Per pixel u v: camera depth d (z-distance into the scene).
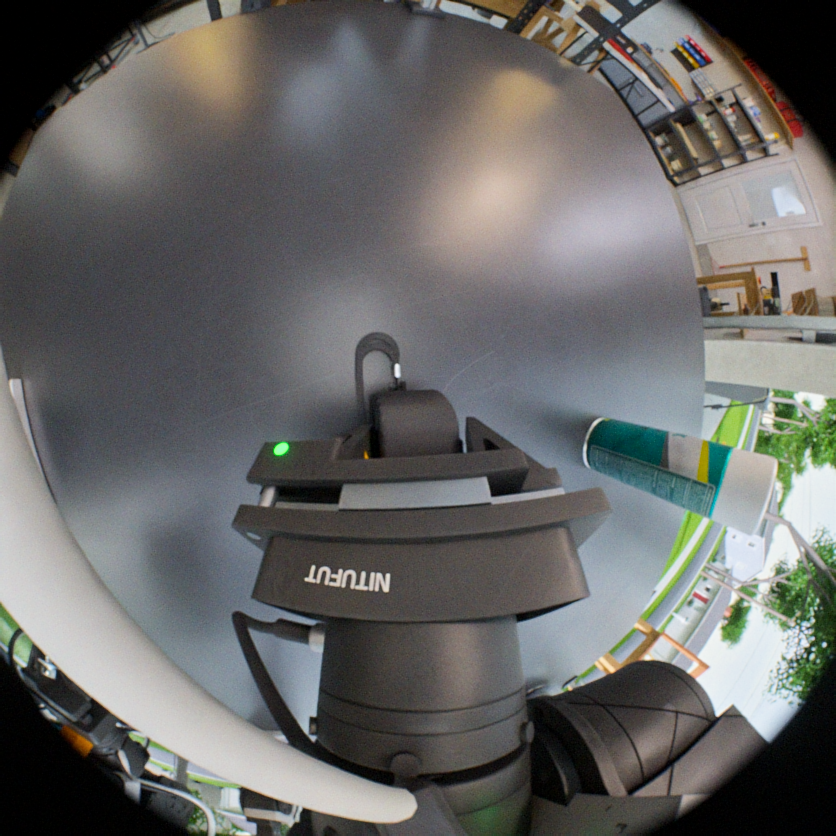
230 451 0.143
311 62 0.088
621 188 0.214
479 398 0.189
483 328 0.181
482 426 0.114
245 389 0.141
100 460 0.104
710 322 0.638
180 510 0.134
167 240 0.103
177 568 0.135
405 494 0.063
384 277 0.156
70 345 0.080
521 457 0.065
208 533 0.143
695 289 0.317
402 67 0.114
